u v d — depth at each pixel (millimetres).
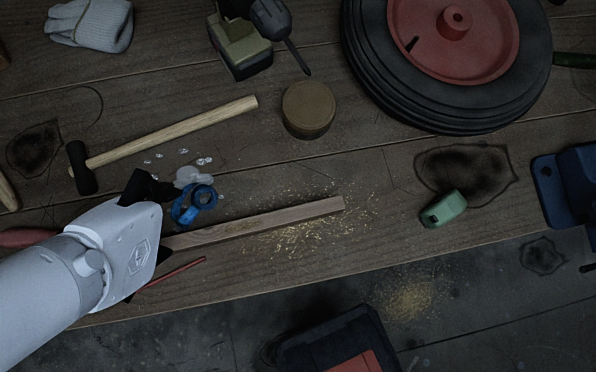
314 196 637
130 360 1334
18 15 676
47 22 650
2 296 254
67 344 1330
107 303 381
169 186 481
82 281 318
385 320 1416
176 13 693
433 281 1457
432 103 598
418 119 616
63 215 606
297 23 703
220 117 634
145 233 411
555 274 1490
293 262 613
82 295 317
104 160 607
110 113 646
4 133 628
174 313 1377
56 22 644
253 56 618
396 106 617
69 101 647
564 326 1448
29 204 606
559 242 1519
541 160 660
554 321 1450
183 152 639
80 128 638
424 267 1466
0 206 602
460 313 1437
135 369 1328
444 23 633
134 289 425
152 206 418
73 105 646
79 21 619
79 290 314
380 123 671
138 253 409
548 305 1462
